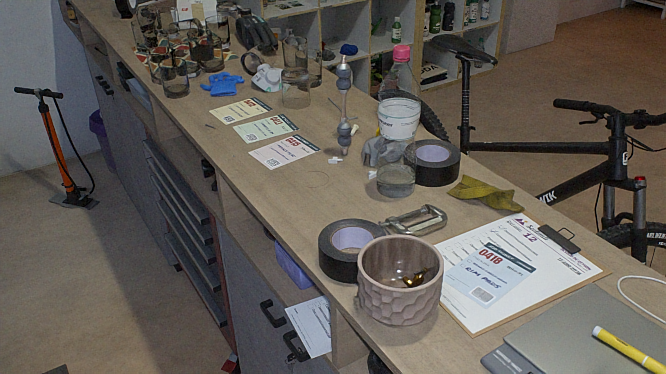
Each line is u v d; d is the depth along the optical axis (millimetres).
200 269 1942
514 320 963
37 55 3100
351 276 1034
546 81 4208
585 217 2855
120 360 2181
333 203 1252
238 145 1470
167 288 2499
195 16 2220
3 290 2509
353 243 1123
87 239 2791
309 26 3463
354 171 1357
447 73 4247
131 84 2119
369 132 1513
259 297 1455
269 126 1551
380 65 4057
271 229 1196
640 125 1632
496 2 4106
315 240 1148
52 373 2134
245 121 1579
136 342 2252
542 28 4737
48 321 2353
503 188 1286
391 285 1019
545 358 868
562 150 1784
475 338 933
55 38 3108
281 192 1291
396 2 3828
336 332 1063
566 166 3248
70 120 3350
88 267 2622
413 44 3812
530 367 863
